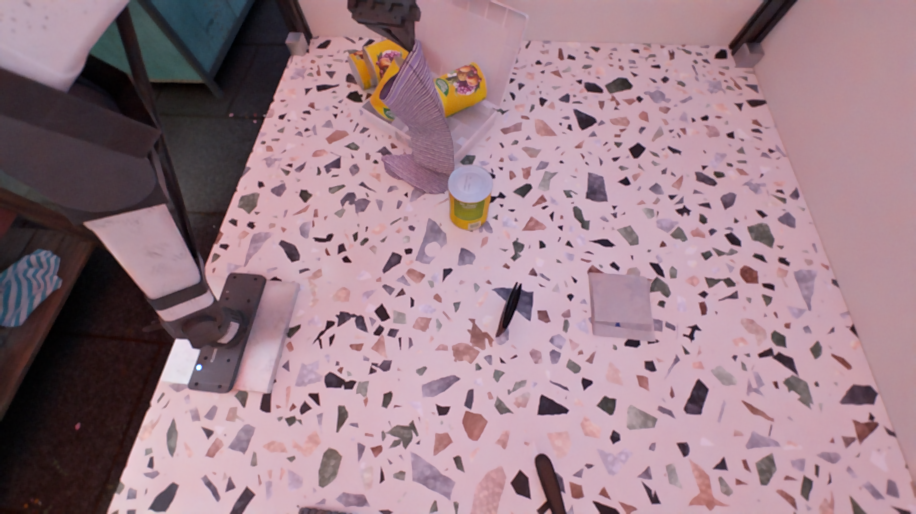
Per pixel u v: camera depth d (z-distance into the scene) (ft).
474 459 1.520
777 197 1.989
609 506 1.427
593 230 1.955
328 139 2.324
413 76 1.386
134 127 0.712
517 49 1.882
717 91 2.348
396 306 1.823
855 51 1.754
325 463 1.539
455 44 2.127
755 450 1.484
